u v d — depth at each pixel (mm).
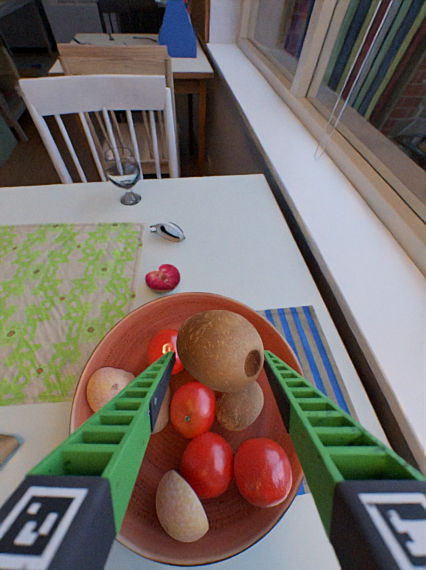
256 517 215
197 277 414
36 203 504
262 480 192
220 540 205
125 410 87
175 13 1015
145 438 88
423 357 323
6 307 365
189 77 1053
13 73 2132
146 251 442
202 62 1120
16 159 1888
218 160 1317
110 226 474
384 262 418
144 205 515
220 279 414
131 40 1303
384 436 291
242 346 121
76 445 70
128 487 70
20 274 401
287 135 673
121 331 309
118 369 283
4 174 1769
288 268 435
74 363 324
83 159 1923
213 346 120
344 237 449
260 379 308
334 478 57
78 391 259
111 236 459
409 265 417
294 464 238
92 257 428
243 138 843
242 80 920
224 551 197
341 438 73
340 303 382
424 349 330
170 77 837
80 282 397
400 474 60
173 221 491
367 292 380
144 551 193
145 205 515
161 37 1078
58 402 296
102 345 291
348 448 66
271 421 278
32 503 52
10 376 310
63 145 2034
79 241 448
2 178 1741
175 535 187
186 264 429
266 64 948
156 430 247
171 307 337
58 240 447
